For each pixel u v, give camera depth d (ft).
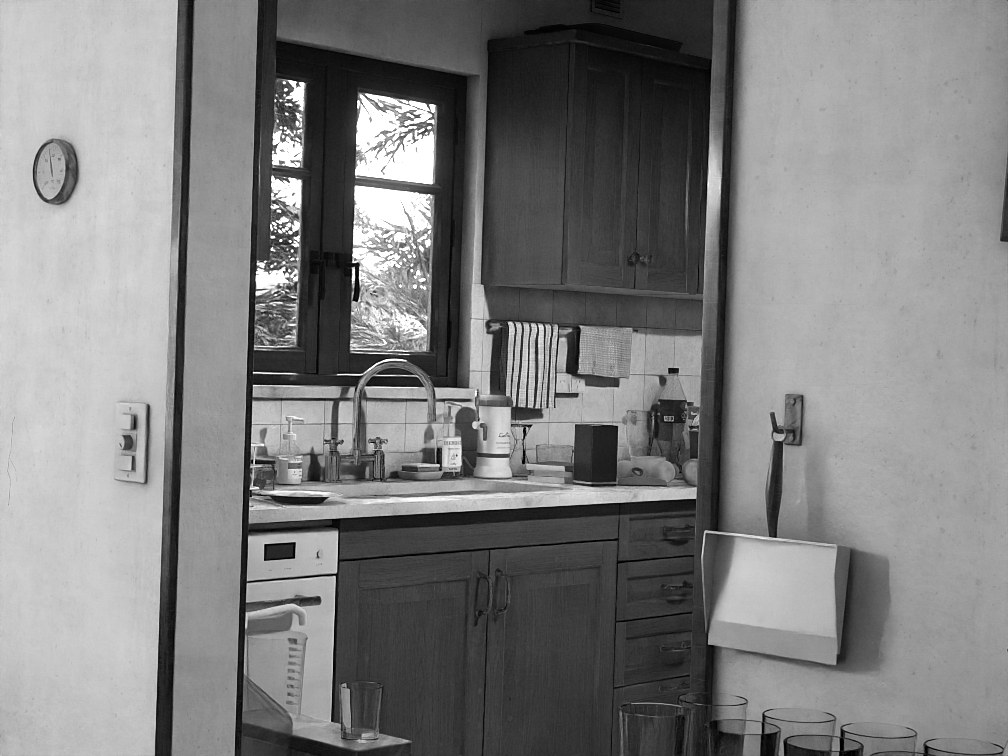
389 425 16.960
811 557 6.560
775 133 6.761
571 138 17.048
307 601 13.560
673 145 18.141
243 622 9.434
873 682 6.456
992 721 6.149
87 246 9.672
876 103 6.476
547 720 15.835
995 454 6.152
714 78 6.893
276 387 15.884
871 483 6.470
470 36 17.589
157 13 9.287
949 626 6.260
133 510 9.374
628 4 19.258
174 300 9.092
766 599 6.661
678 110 18.180
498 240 17.645
